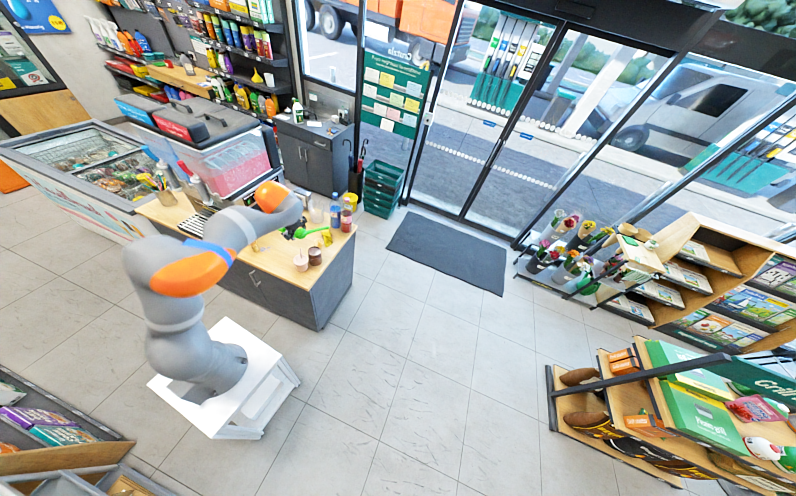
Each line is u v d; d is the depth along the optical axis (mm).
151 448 1425
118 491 1193
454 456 1669
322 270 1438
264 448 1516
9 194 2360
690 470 1581
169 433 1480
